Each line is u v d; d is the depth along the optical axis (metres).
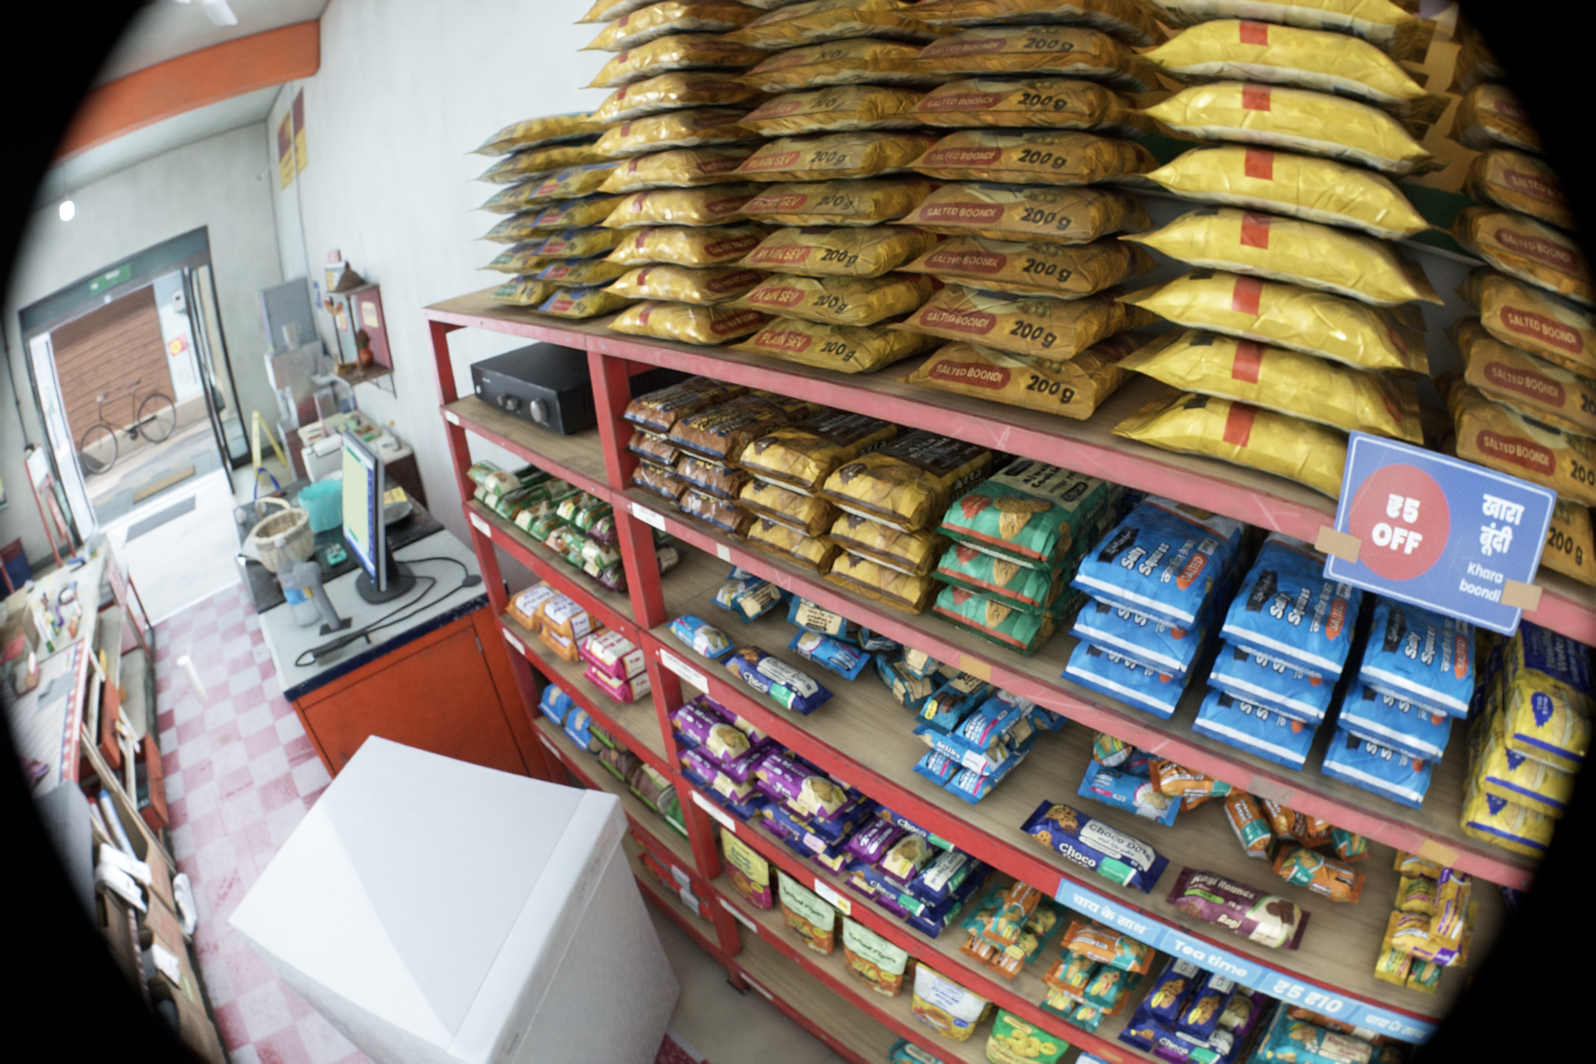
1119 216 0.547
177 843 1.914
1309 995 0.490
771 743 1.192
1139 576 0.546
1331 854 0.626
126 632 3.057
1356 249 0.348
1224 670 0.512
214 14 1.476
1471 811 0.353
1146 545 0.574
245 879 1.854
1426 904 0.451
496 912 1.038
